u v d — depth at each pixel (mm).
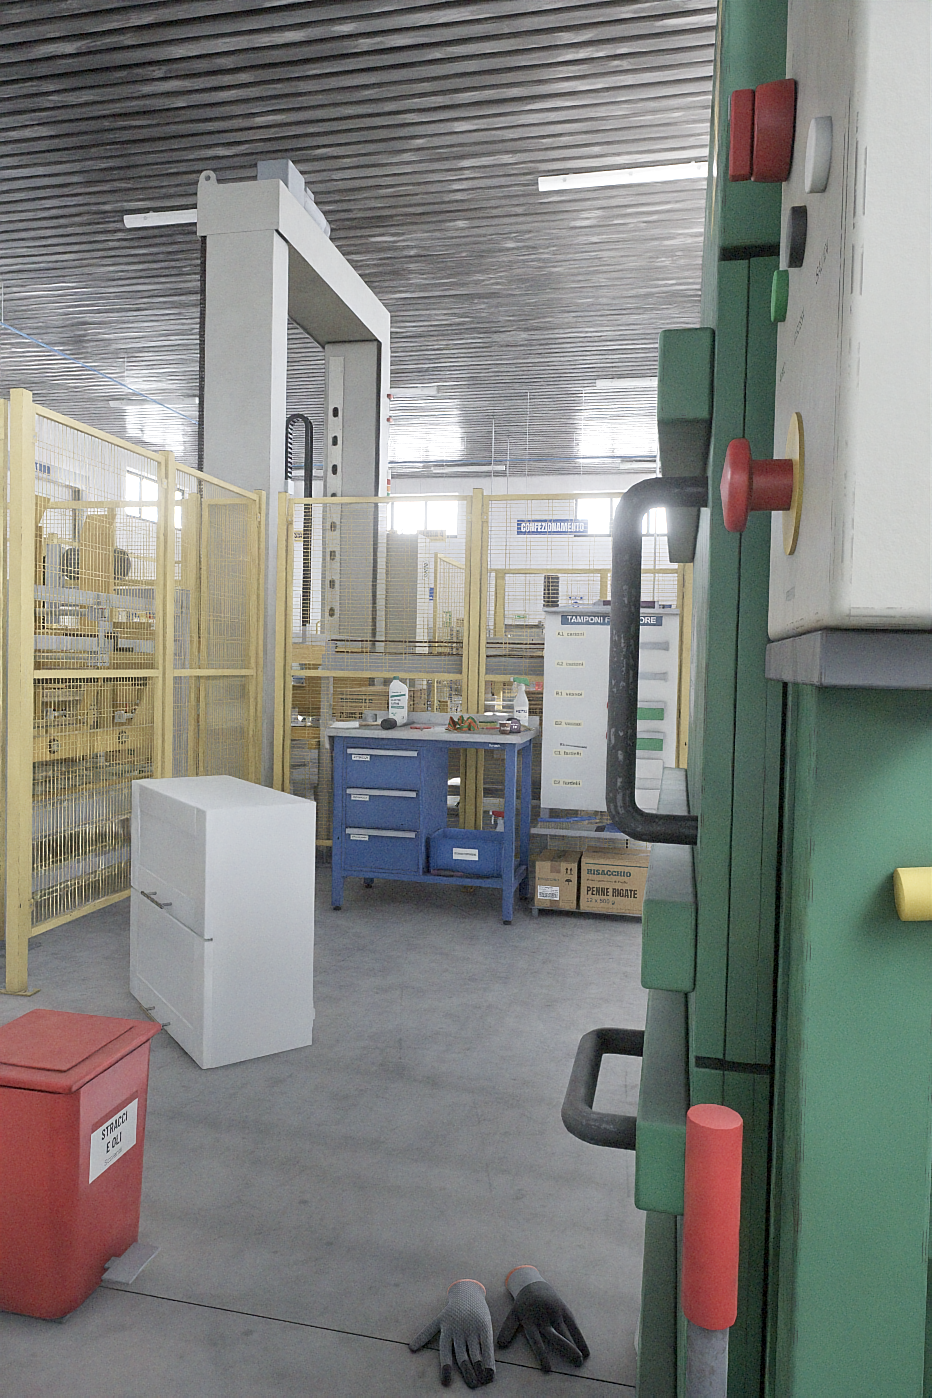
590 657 4677
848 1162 512
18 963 3293
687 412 593
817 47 368
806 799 519
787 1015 578
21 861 3292
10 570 3258
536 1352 1619
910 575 290
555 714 4723
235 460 5280
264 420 5235
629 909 4353
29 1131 1657
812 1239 517
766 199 580
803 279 392
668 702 4599
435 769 4596
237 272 5249
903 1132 506
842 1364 515
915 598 290
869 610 293
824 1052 513
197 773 5424
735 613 590
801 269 400
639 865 4337
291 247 5447
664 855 748
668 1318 897
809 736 515
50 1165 1652
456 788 6901
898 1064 505
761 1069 602
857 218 291
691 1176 508
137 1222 1885
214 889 2726
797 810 556
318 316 6533
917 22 286
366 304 6630
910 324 288
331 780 5557
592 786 4691
